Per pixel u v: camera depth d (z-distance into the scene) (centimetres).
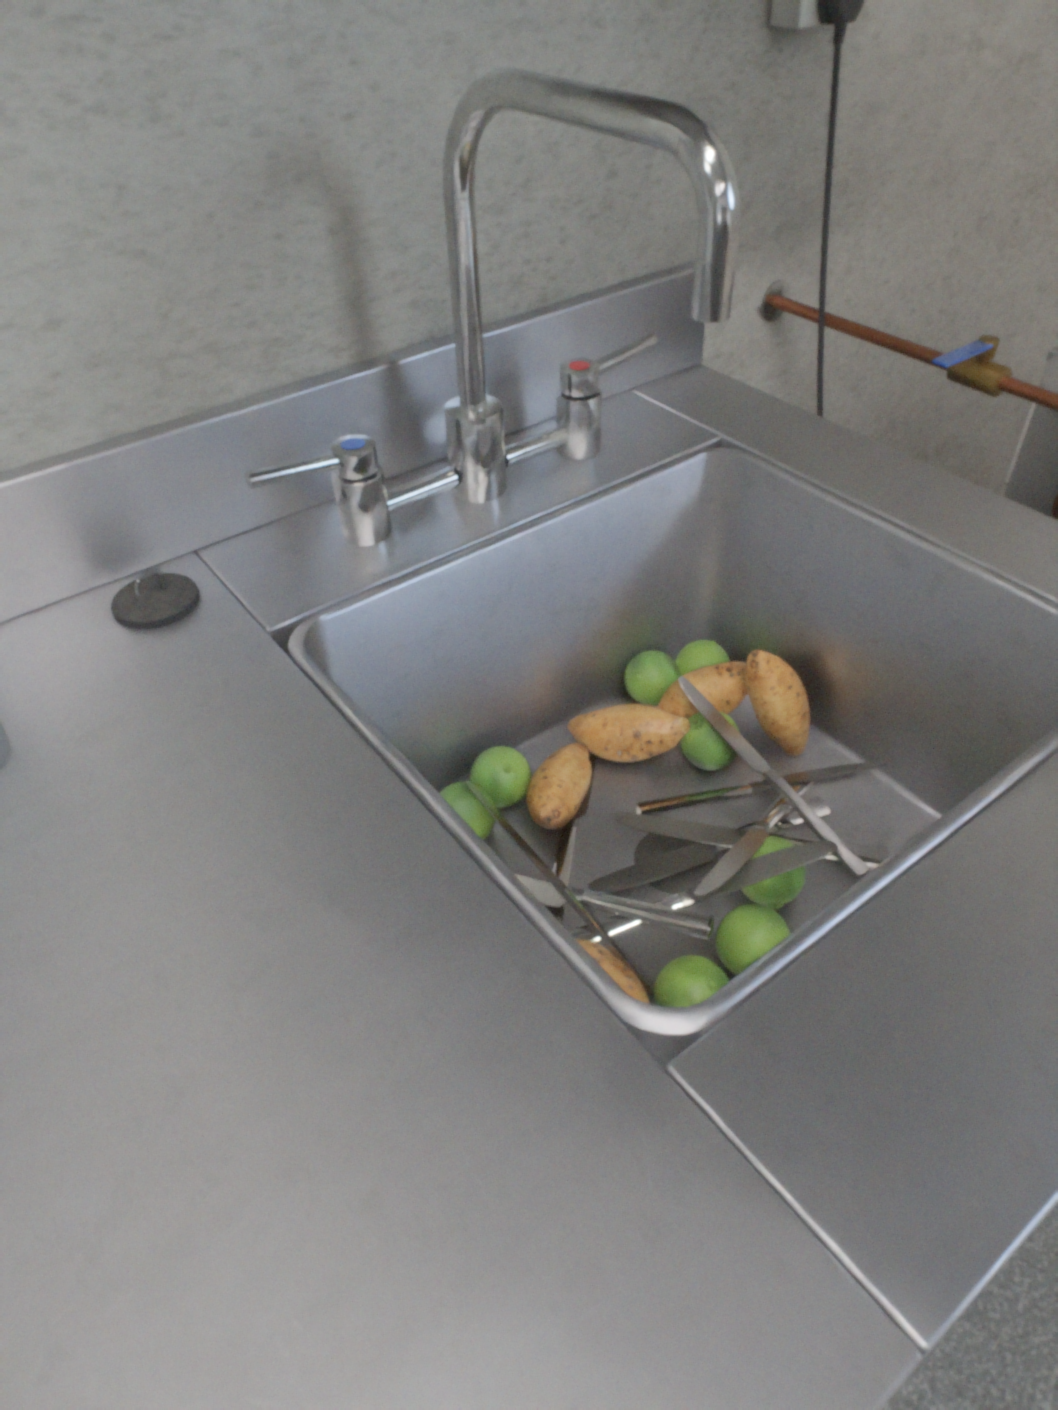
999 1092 41.5
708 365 103.3
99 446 67.2
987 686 74.1
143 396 68.4
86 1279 37.0
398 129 69.4
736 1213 38.2
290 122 64.7
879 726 85.4
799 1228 37.7
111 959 47.6
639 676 92.0
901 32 94.6
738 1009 44.8
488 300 81.8
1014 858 50.9
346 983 46.3
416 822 53.8
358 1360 34.8
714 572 93.9
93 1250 37.8
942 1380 108.0
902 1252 37.0
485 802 79.0
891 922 48.1
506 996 45.6
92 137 58.3
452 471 77.9
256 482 67.4
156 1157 40.4
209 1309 36.1
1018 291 134.7
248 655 65.3
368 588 71.2
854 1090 41.8
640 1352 34.8
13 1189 39.6
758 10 82.9
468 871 51.2
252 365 72.1
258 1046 44.0
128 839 53.4
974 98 106.7
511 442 87.4
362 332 76.2
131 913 49.7
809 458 83.8
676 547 89.9
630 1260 37.0
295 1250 37.6
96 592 71.3
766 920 69.7
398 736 80.1
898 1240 37.3
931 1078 42.1
